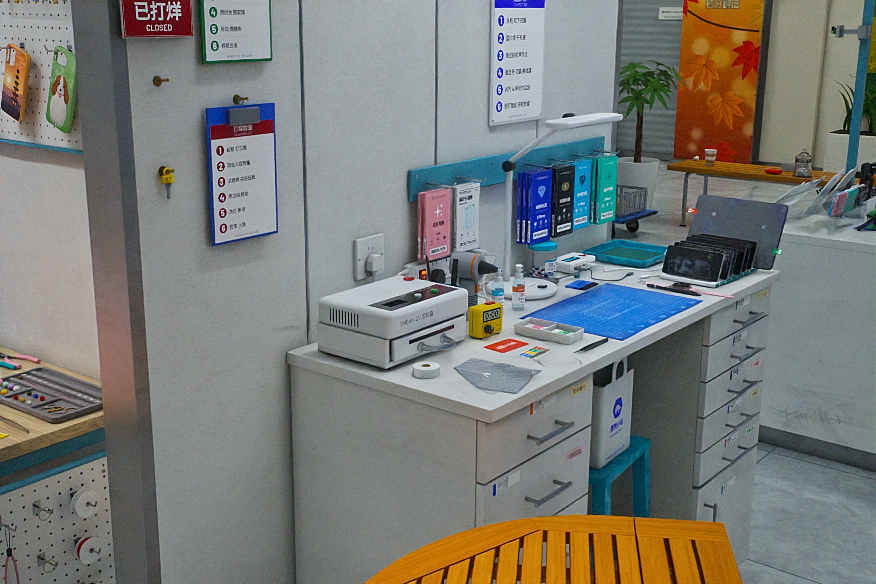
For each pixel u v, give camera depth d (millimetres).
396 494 2022
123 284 1817
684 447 2658
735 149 10385
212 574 2076
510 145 2627
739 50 10171
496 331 2240
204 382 1978
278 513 2193
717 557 1692
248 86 1944
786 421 3900
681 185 9668
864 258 3613
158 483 1933
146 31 1740
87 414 2178
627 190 8164
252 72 1946
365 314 2015
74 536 2150
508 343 2187
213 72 1877
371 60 2187
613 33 2923
